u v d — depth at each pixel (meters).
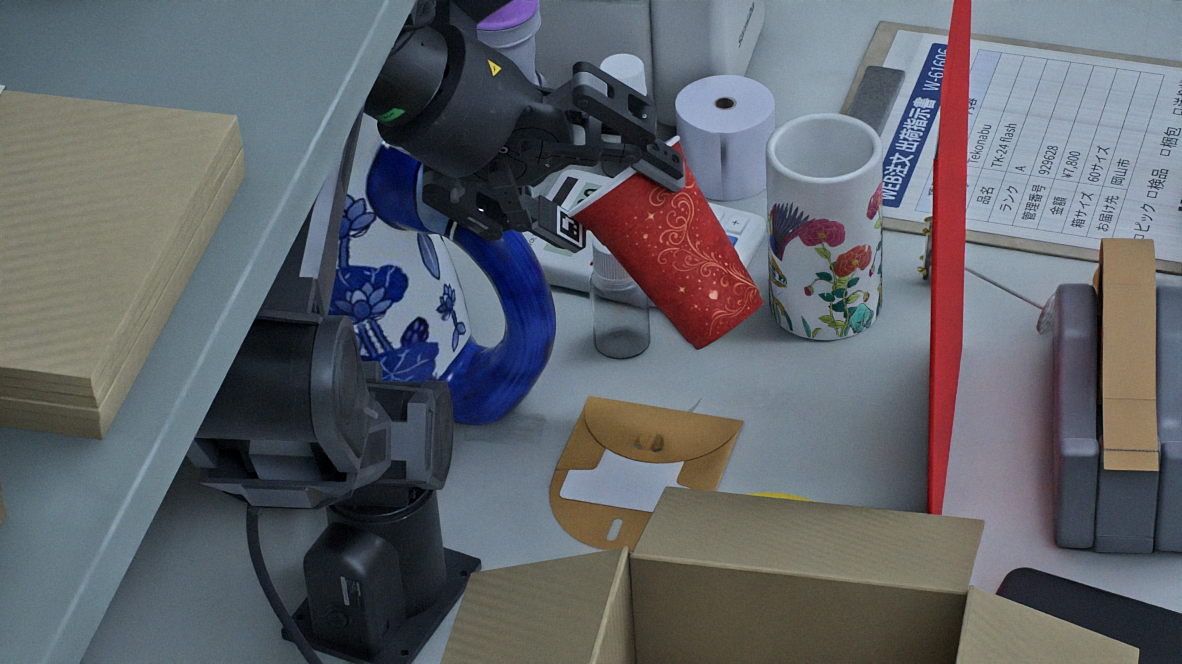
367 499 1.786
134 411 1.183
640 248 1.832
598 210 1.829
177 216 1.220
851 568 1.687
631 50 2.147
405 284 1.908
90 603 1.121
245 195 1.280
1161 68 2.205
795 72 2.233
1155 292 1.852
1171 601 1.818
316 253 1.516
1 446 1.172
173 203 1.226
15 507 1.147
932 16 2.275
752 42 2.228
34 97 1.285
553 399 1.983
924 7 2.284
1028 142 2.149
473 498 1.918
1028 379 1.971
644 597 1.716
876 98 2.186
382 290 1.904
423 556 1.815
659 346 2.016
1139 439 1.798
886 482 1.908
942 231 1.695
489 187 2.152
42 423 1.174
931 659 1.700
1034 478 1.903
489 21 2.056
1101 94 2.186
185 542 1.904
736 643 1.724
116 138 1.261
